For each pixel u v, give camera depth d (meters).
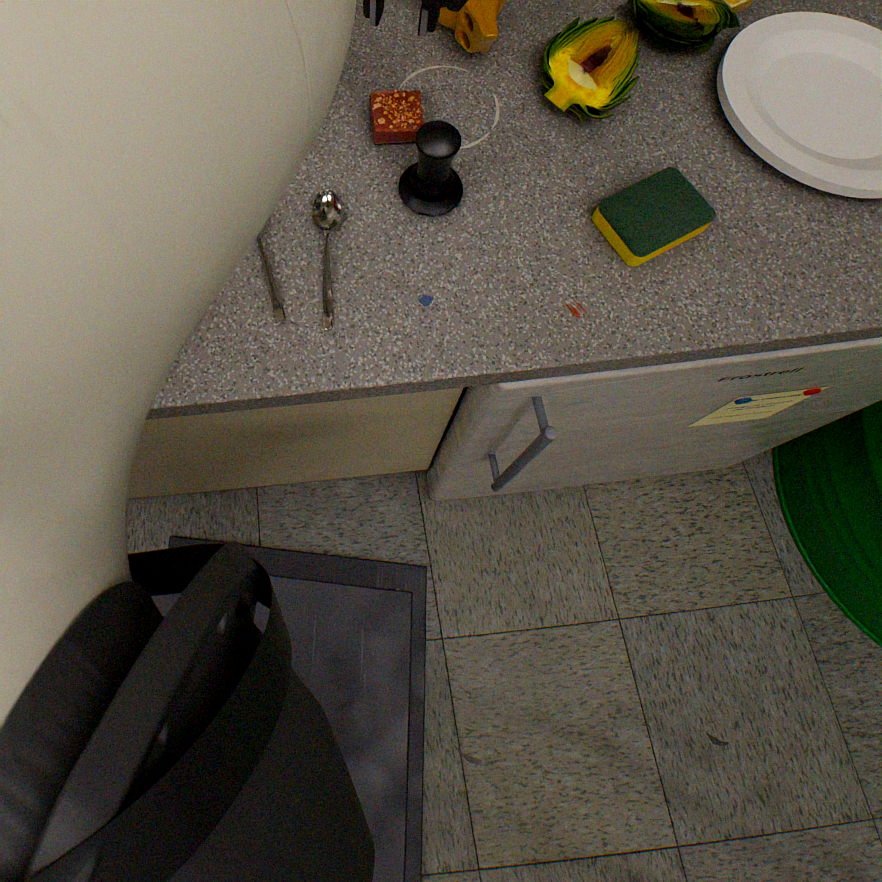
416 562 1.322
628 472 1.241
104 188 0.098
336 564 1.320
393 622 0.654
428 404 0.878
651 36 0.812
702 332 0.639
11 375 0.087
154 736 0.085
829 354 0.691
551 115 0.778
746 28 0.783
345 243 0.715
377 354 0.653
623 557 1.298
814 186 0.689
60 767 0.084
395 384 0.639
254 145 0.127
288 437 0.967
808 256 0.669
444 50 0.839
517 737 1.167
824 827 1.066
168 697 0.088
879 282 0.649
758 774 1.111
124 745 0.082
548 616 1.258
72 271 0.093
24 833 0.078
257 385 0.646
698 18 0.760
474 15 0.762
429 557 1.326
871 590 1.132
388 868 0.559
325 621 0.659
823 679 1.171
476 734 1.174
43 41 0.097
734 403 0.837
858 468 1.115
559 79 0.764
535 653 1.229
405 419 0.934
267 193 0.138
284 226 0.731
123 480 0.120
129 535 1.384
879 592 1.112
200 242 0.116
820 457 1.218
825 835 1.061
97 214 0.096
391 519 1.365
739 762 1.122
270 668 0.101
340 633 0.653
